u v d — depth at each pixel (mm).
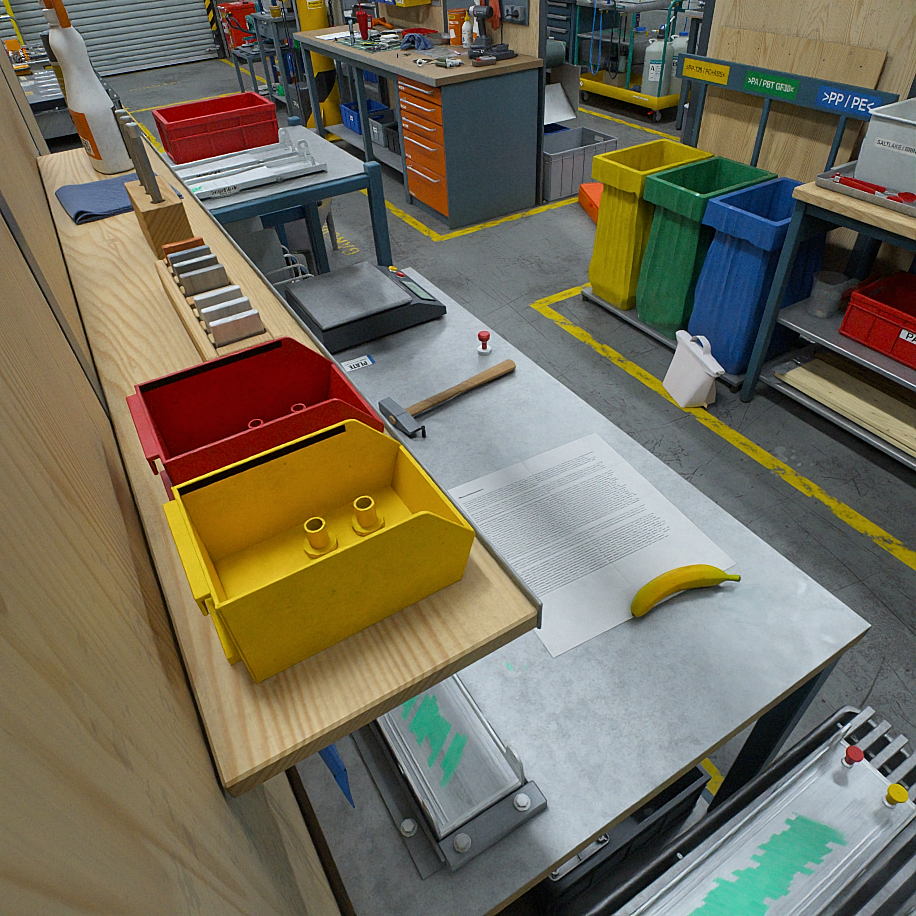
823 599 929
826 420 2613
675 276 2823
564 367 2987
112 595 282
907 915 709
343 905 762
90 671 203
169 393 487
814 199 2085
